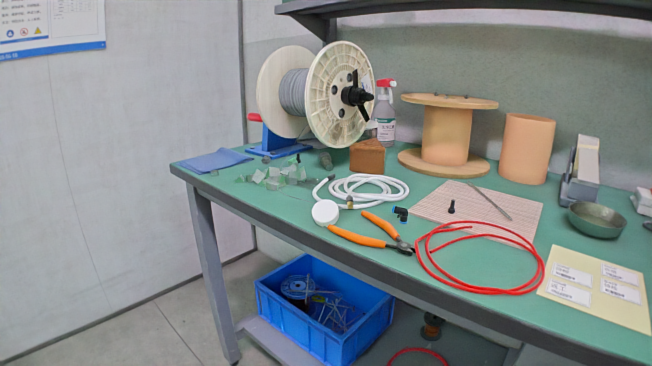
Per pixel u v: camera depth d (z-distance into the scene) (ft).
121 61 3.564
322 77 2.150
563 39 2.067
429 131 2.476
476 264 1.242
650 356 0.620
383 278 1.297
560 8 1.893
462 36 2.674
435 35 2.852
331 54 2.163
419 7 2.714
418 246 1.404
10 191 2.796
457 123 2.326
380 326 3.294
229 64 4.834
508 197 1.883
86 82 3.287
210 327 4.184
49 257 3.288
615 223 1.387
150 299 4.598
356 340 2.892
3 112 2.574
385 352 3.110
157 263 4.612
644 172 1.838
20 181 2.880
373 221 1.609
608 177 2.072
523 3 2.082
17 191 2.866
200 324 4.224
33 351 3.131
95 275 3.839
